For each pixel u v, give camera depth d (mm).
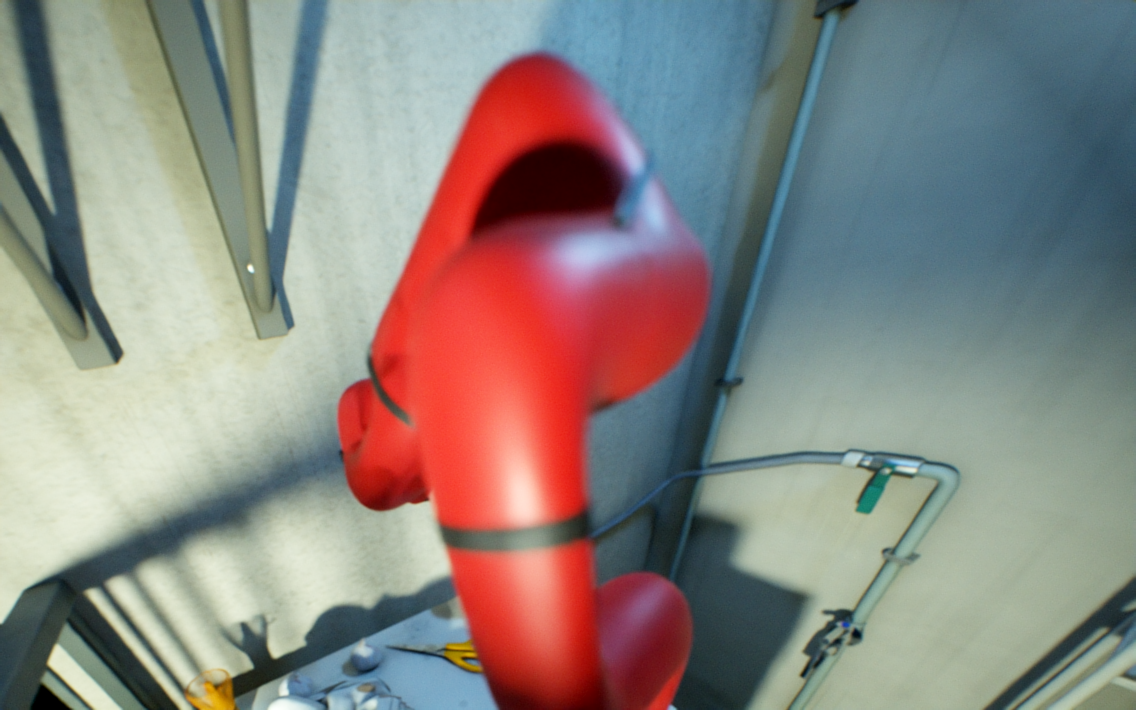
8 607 516
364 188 491
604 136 165
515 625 179
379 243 526
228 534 606
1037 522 611
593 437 889
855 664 889
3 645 411
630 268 143
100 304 429
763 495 916
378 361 285
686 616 267
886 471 691
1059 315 533
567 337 127
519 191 181
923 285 617
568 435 136
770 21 640
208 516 580
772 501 905
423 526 777
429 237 219
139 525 544
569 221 139
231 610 666
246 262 449
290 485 617
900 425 694
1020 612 660
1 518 472
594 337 134
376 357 288
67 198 386
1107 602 586
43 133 362
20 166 365
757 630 1049
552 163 170
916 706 825
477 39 477
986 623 697
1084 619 609
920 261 611
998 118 517
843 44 595
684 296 170
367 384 360
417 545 791
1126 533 553
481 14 469
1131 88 447
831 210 667
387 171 494
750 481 928
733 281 813
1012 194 529
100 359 428
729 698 1203
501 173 180
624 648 233
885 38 564
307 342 539
